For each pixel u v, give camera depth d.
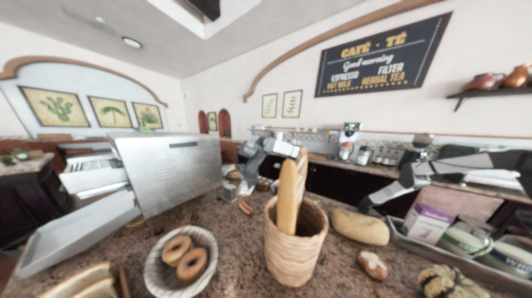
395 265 0.486
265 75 2.976
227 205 0.805
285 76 2.706
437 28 1.488
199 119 5.307
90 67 3.472
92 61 3.476
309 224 0.505
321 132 2.395
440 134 1.676
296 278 0.384
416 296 0.395
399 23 1.655
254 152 0.472
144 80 4.427
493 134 1.464
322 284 0.415
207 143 0.671
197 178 0.664
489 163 0.359
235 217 0.702
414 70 1.664
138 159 0.446
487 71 1.390
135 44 2.932
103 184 0.459
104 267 0.353
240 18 2.162
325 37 2.080
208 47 3.009
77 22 2.428
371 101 2.006
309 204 0.495
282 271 0.383
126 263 0.448
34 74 2.918
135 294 0.369
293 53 2.433
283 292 0.390
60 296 0.298
